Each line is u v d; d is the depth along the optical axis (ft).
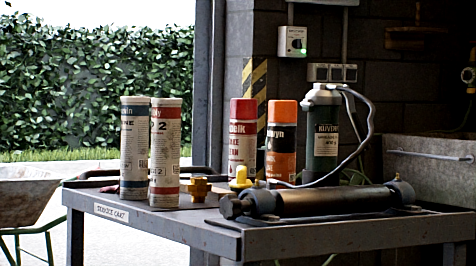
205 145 12.403
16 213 12.765
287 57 11.610
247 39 11.412
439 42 12.856
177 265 15.342
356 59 12.164
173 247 16.991
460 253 5.563
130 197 6.208
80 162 31.405
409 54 12.597
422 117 12.800
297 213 5.228
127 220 5.831
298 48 11.358
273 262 11.719
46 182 12.715
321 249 4.977
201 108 12.329
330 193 5.344
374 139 12.397
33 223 13.030
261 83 11.401
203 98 12.333
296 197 5.213
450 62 13.011
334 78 11.735
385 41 12.304
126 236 18.093
